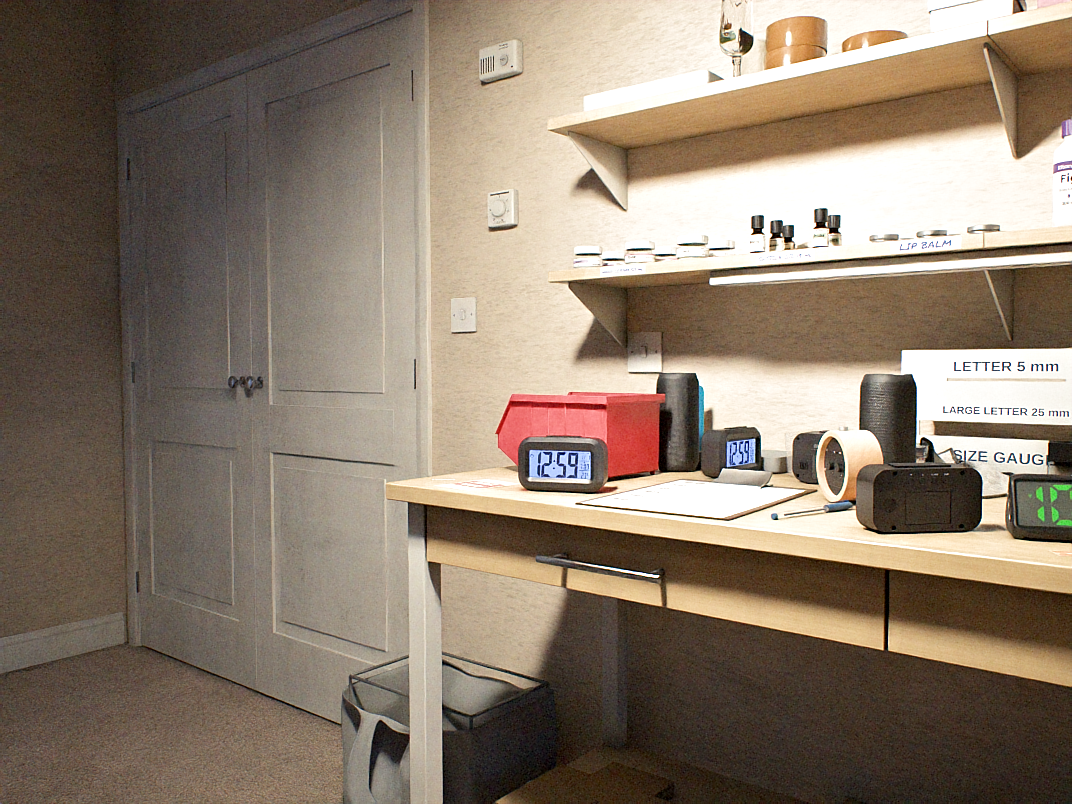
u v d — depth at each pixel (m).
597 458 1.328
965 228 1.517
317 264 2.659
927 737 1.585
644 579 1.141
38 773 2.360
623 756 1.881
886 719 1.630
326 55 2.591
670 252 1.769
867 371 1.630
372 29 2.461
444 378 2.325
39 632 3.233
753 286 1.767
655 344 1.904
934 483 1.016
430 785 1.488
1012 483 1.000
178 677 3.084
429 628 1.478
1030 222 1.455
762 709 1.786
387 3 2.393
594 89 1.992
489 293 2.214
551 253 2.086
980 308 1.506
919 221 1.564
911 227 1.573
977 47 1.318
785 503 1.240
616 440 1.479
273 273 2.812
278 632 2.862
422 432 2.364
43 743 2.547
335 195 2.595
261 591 2.896
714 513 1.140
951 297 1.535
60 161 3.258
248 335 2.892
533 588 2.156
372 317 2.509
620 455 1.488
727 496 1.287
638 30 1.915
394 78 2.411
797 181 1.702
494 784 1.789
